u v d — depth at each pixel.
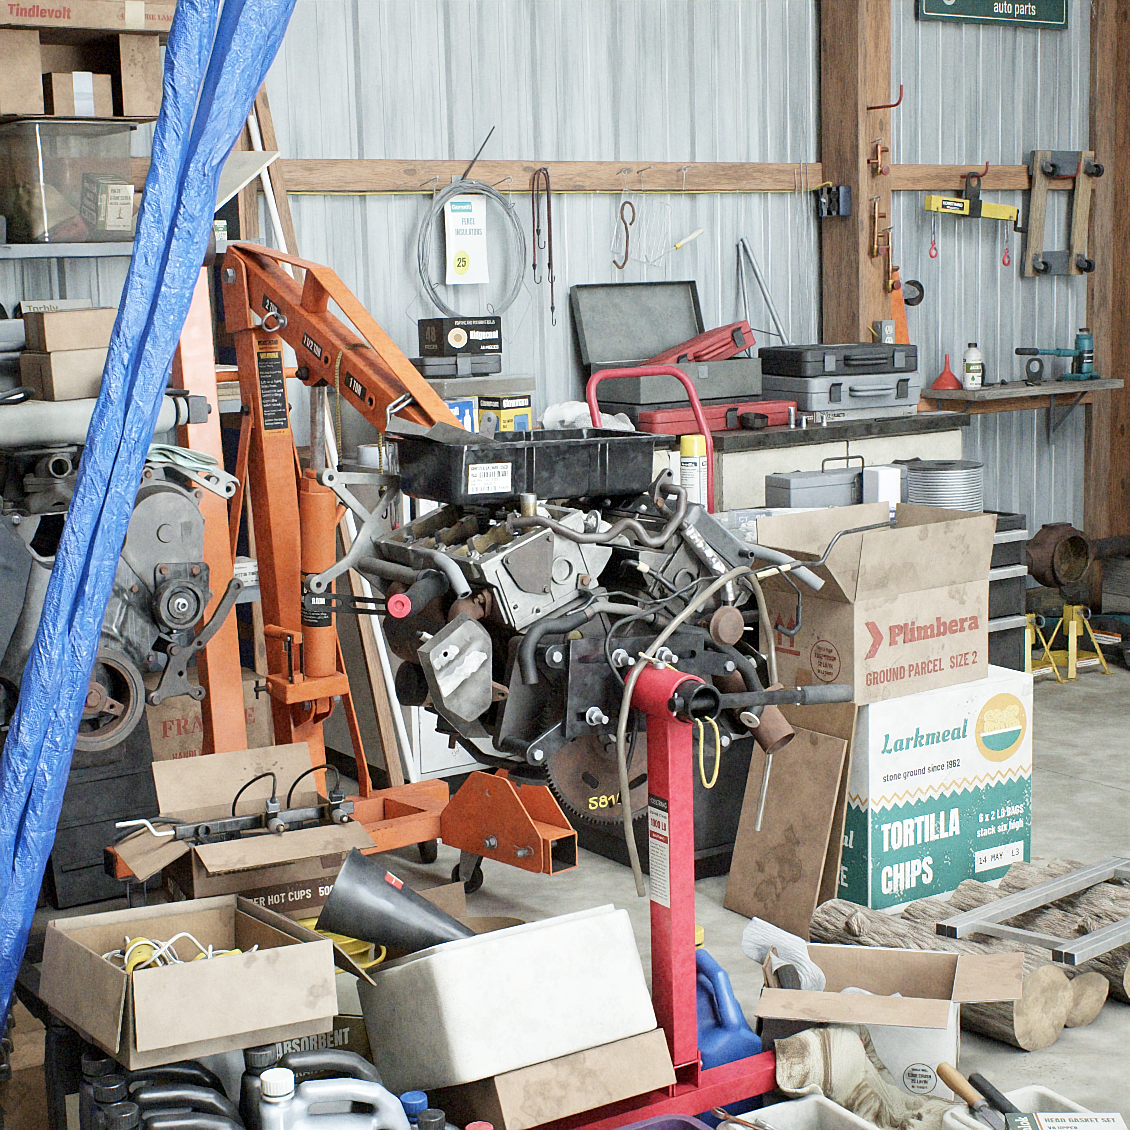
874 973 3.442
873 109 6.324
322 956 2.780
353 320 3.867
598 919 2.915
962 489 4.788
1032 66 7.020
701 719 2.839
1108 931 3.527
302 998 2.756
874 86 6.359
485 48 5.709
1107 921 3.837
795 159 6.433
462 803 4.304
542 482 3.122
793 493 4.899
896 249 6.759
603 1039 2.857
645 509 3.186
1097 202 7.243
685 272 6.225
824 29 6.364
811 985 3.351
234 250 4.237
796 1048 3.079
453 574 2.922
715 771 2.826
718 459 5.574
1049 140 7.113
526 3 5.794
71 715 2.874
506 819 4.197
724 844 4.407
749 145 6.315
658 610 2.963
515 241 5.845
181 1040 2.647
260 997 2.719
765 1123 2.975
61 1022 2.892
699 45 6.154
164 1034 2.634
